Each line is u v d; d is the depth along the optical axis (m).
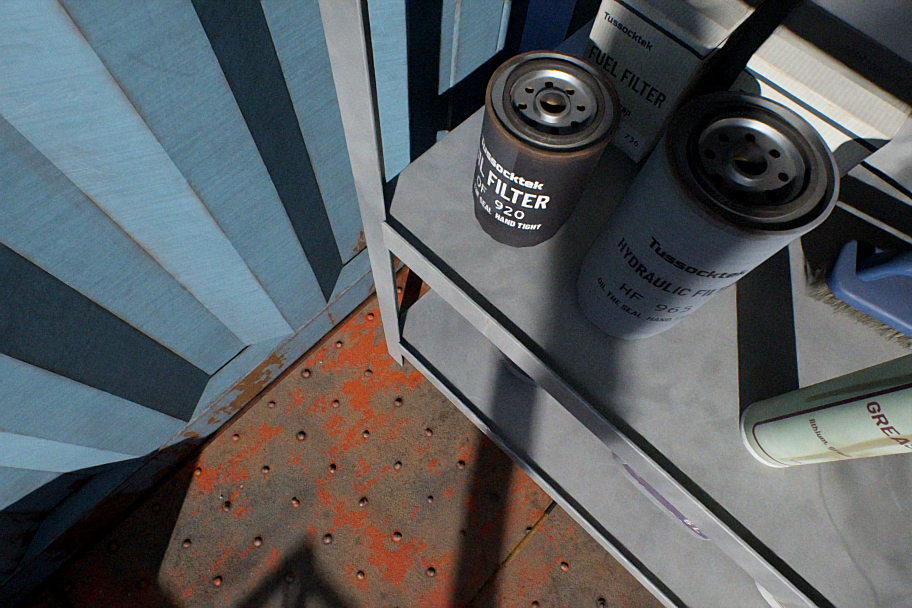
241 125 0.452
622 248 0.339
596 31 0.439
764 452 0.396
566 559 0.832
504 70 0.360
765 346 0.447
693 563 0.713
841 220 0.503
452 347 0.803
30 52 0.309
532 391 0.786
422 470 0.866
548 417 0.773
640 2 0.396
